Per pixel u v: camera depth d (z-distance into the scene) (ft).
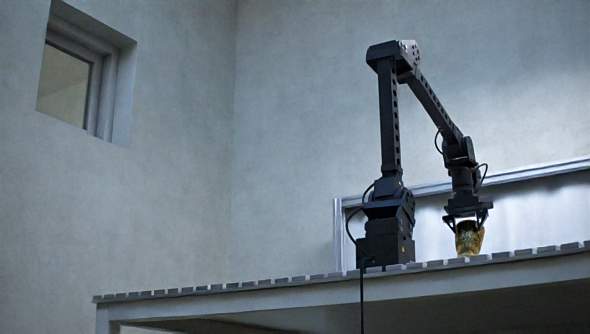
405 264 5.054
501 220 9.081
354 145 11.020
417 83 6.138
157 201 10.525
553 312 7.063
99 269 9.377
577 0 9.683
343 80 11.421
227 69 12.481
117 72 10.730
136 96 10.493
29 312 8.315
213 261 11.361
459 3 10.670
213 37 12.285
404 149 10.559
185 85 11.471
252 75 12.429
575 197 8.627
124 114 10.428
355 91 11.252
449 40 10.608
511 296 5.949
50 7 9.667
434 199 9.640
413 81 6.079
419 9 11.012
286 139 11.712
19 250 8.352
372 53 5.713
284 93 11.968
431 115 6.454
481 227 6.635
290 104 11.846
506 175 9.032
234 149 12.225
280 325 7.750
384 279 4.973
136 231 10.068
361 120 11.065
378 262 5.044
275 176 11.643
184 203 11.014
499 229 9.071
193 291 5.772
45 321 8.490
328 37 11.787
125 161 10.106
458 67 10.423
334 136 11.248
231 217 11.900
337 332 8.434
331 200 10.990
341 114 11.281
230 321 7.442
